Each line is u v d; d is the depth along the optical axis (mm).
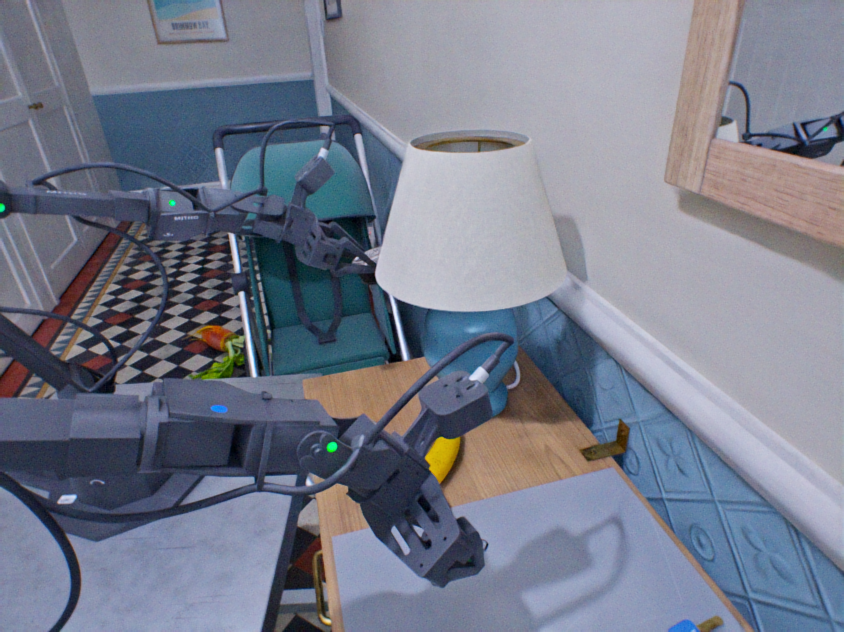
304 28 4419
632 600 523
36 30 3439
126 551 659
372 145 2254
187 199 671
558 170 758
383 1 1626
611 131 622
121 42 4144
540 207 617
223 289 3117
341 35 2600
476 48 976
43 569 642
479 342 371
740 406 498
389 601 534
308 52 4506
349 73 2552
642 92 559
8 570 643
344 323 1746
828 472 422
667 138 535
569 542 584
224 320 2780
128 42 4156
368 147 2366
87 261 3652
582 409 807
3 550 668
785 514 457
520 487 659
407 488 418
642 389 647
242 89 4504
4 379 2388
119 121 4380
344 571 566
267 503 715
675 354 578
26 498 321
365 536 603
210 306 2930
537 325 917
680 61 501
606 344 670
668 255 562
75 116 3801
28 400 306
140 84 4292
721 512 548
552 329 862
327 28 3098
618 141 613
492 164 573
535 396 816
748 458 470
